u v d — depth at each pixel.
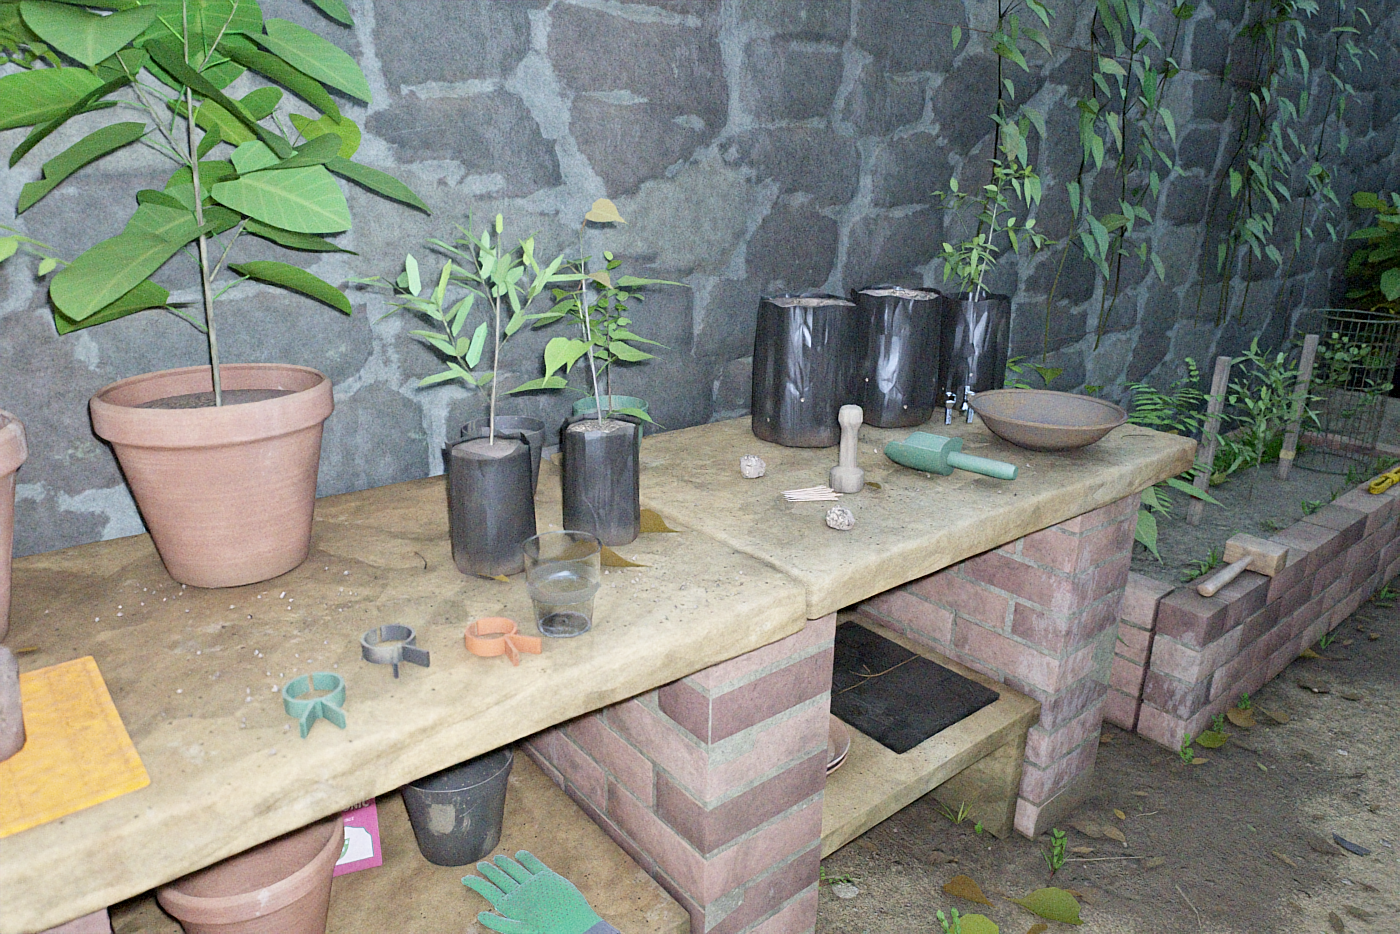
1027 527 1.350
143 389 1.049
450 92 1.315
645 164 1.537
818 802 1.264
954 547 1.237
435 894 1.198
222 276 1.181
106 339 1.115
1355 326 4.089
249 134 1.013
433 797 1.182
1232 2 2.664
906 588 1.887
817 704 1.208
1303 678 2.338
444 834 1.216
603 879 1.230
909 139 1.942
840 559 1.116
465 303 0.973
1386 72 3.599
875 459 1.508
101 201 1.076
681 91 1.544
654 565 1.088
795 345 1.504
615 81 1.467
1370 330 3.754
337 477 1.329
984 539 1.283
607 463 1.100
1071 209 2.387
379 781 0.764
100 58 0.776
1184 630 1.960
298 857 1.135
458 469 1.009
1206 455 2.462
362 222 1.275
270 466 0.972
